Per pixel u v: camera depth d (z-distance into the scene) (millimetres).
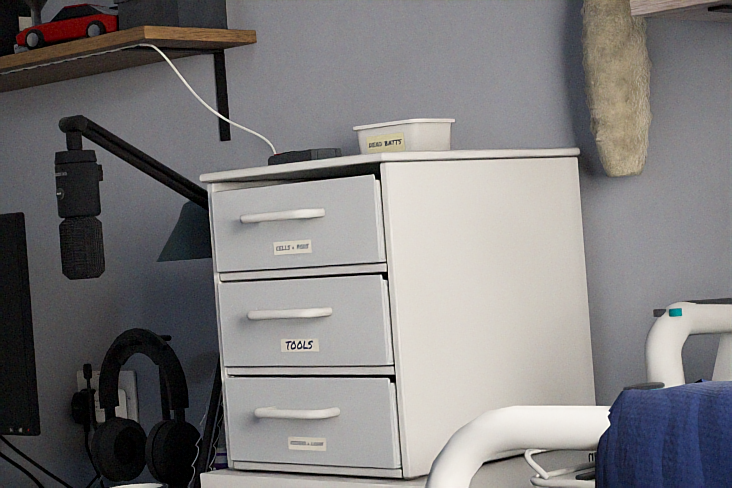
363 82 2348
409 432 1848
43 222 2868
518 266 1989
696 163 1992
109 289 2756
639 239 2051
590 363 2073
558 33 2118
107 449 2469
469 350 1922
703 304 1648
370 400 1871
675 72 2005
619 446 610
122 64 2637
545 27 2131
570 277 2054
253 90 2500
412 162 1875
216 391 2126
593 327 2104
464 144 2231
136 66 2680
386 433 1857
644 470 599
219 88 2544
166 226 2650
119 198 2726
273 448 1981
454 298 1909
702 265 1993
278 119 2467
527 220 2004
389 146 2150
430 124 2142
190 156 2603
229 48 2531
